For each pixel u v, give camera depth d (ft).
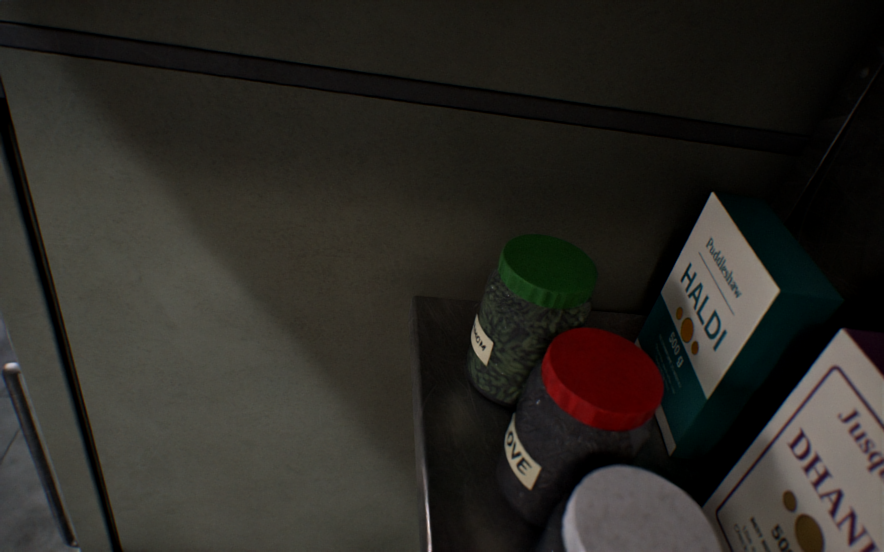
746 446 1.753
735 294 1.473
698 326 1.618
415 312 1.961
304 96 1.739
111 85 1.682
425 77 1.730
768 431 1.331
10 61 1.624
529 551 1.388
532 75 1.748
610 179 1.979
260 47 1.648
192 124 1.766
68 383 2.380
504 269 1.535
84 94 1.692
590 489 1.045
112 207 1.913
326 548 3.256
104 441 2.595
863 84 1.680
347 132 1.815
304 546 3.228
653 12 1.664
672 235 2.136
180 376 2.390
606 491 1.047
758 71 1.789
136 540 3.078
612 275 2.230
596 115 1.838
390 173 1.909
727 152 1.948
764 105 1.857
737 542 1.392
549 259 1.574
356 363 2.415
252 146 1.821
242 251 2.050
